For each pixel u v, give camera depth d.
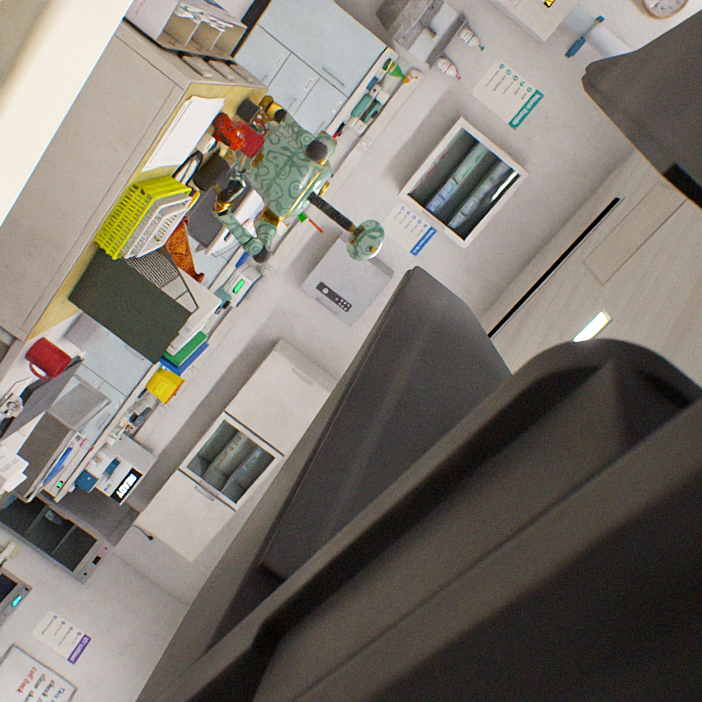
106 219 1.828
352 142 5.396
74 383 5.678
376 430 0.085
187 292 2.109
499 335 4.844
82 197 1.803
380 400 0.089
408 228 5.539
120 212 1.847
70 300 2.019
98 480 6.079
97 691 5.693
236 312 5.896
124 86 1.702
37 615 5.870
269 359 5.683
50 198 1.815
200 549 6.343
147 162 1.781
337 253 5.403
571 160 5.230
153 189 1.861
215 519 6.223
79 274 1.957
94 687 5.703
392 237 5.578
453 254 5.559
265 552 0.065
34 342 2.054
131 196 1.813
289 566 0.065
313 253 5.705
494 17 5.003
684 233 3.346
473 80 5.149
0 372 2.028
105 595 6.445
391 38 5.134
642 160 4.766
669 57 0.059
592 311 3.673
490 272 5.564
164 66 1.676
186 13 1.701
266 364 5.700
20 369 2.124
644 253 3.604
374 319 5.809
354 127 5.182
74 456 5.917
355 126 5.179
